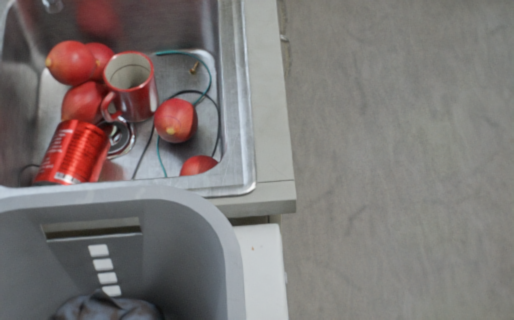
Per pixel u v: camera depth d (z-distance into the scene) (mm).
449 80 2305
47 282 1001
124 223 1116
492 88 2286
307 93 2296
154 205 913
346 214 2090
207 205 899
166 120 1279
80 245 959
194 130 1305
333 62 2352
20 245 945
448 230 2058
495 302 1953
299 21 2438
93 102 1312
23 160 1287
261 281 1086
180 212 911
